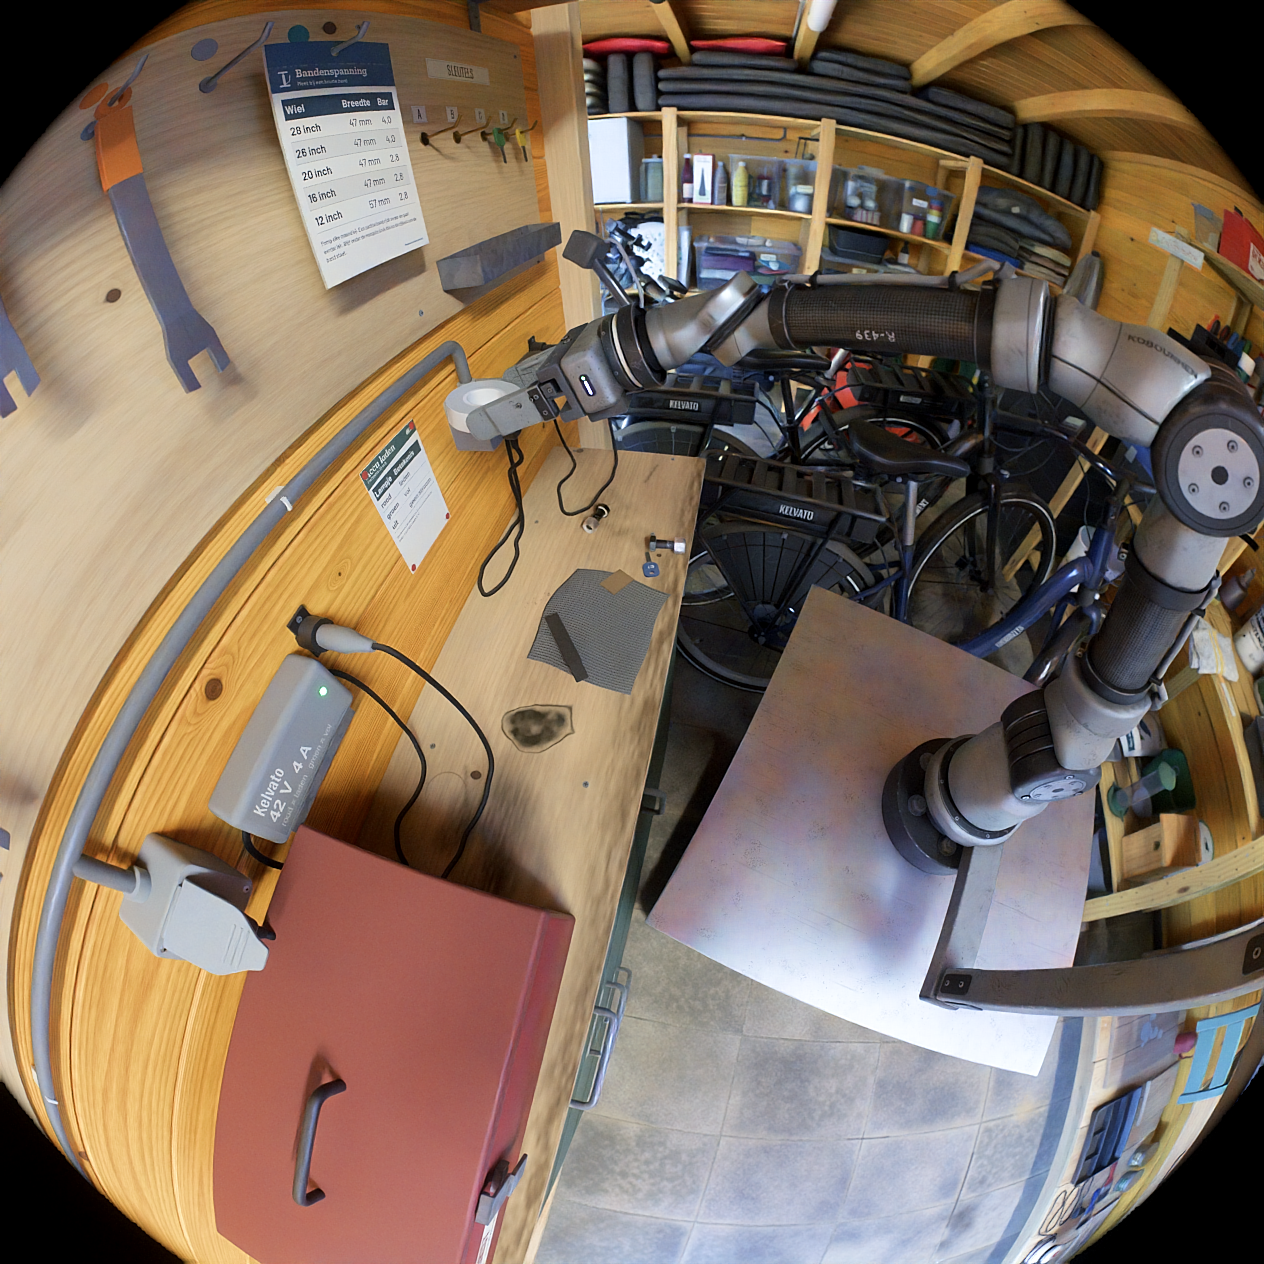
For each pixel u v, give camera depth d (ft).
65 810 0.474
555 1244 1.836
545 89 1.432
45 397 0.336
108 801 0.585
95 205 0.234
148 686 0.650
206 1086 0.621
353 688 1.435
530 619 2.047
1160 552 0.481
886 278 0.627
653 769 2.781
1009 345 0.496
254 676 1.013
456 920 0.889
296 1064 0.647
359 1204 0.440
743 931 1.436
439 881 0.941
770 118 4.362
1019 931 1.268
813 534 3.187
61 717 0.467
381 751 1.625
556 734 1.719
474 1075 0.686
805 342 0.823
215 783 0.891
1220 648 2.086
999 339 0.503
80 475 0.458
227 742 0.932
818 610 2.250
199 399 0.674
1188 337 2.562
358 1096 0.626
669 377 3.869
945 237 5.677
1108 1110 1.265
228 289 0.637
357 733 1.475
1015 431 2.928
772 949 1.388
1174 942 2.273
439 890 0.928
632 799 1.563
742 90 3.984
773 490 3.068
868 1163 2.140
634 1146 2.508
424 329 1.350
